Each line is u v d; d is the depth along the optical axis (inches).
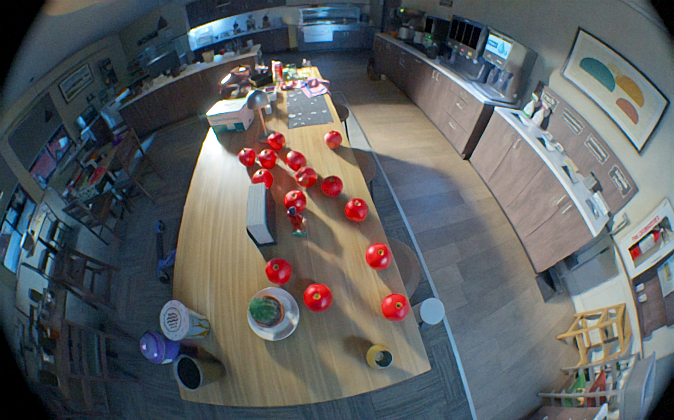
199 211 29.00
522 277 58.69
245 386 16.07
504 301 54.28
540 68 49.36
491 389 37.67
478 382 39.93
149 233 63.51
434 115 100.95
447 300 55.97
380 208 74.64
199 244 25.78
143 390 28.27
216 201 30.23
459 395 38.42
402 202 76.49
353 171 34.48
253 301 16.39
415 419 35.48
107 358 28.71
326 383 17.31
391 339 20.35
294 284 23.75
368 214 29.79
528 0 34.67
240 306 21.60
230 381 16.09
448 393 39.31
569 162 47.75
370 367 18.50
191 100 103.60
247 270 24.31
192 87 96.94
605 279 34.33
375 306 22.59
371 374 18.02
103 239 57.99
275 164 34.07
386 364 16.74
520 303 53.15
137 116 90.72
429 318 43.53
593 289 39.51
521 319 49.78
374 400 39.71
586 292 42.92
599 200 35.84
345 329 20.99
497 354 44.26
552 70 44.14
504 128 62.12
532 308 51.40
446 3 80.07
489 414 32.43
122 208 61.52
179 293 21.31
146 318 44.43
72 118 57.65
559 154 49.97
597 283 38.08
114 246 57.27
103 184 58.13
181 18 117.20
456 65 83.15
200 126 106.73
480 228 70.81
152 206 71.33
